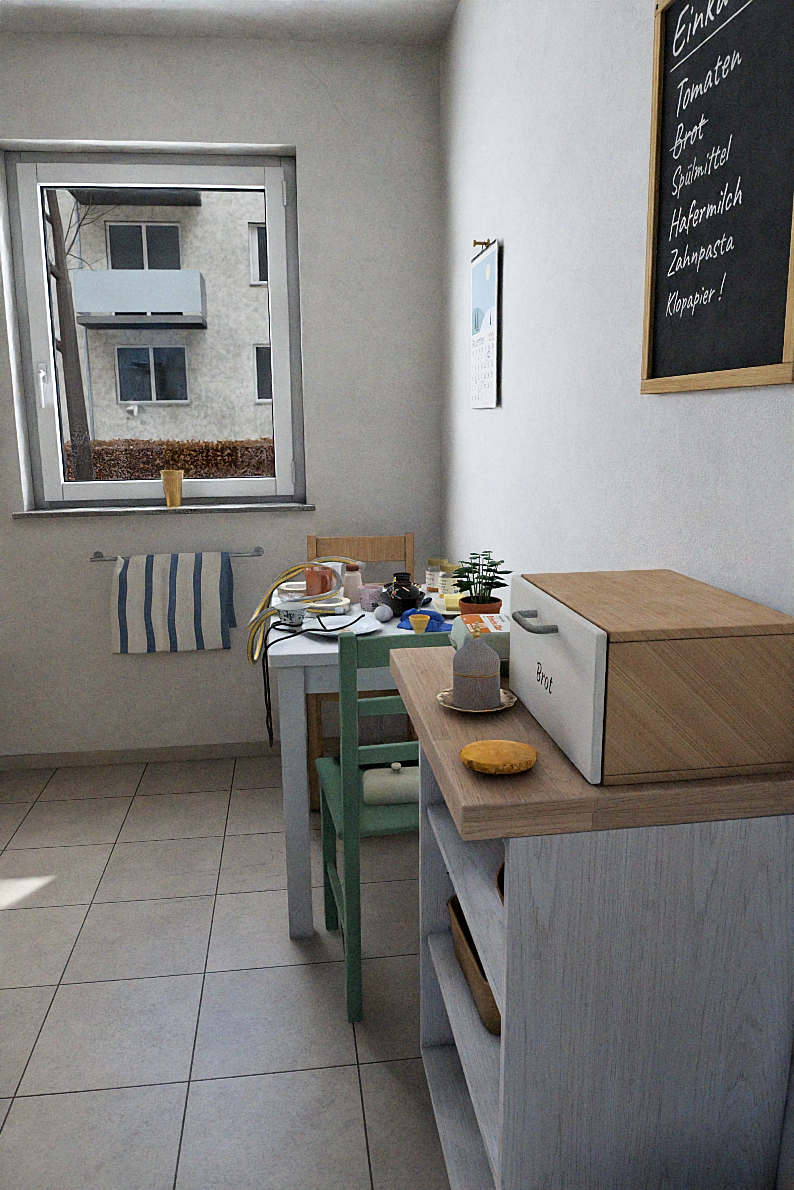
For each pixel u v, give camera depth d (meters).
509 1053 0.896
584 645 0.868
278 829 2.600
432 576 2.521
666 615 0.899
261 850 2.472
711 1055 0.934
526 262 1.895
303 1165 1.403
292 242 2.948
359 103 2.775
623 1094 0.928
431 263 2.911
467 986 1.363
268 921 2.115
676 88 1.131
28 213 2.795
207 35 2.661
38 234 2.813
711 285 1.064
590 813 0.849
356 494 3.039
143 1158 1.417
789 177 0.888
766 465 0.973
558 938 0.874
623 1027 0.909
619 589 1.040
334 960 1.957
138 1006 1.801
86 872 2.353
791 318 0.885
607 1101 0.927
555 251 1.692
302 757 1.947
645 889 0.876
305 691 1.937
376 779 1.767
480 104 2.257
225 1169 1.396
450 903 1.429
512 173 1.977
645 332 1.249
